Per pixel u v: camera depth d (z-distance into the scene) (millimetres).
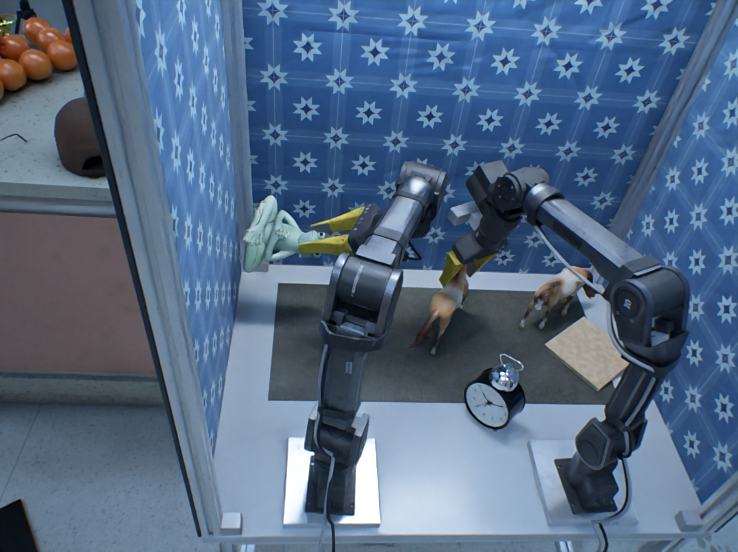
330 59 1060
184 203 735
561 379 1233
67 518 1686
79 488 1749
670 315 835
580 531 1009
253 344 1225
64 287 1547
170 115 650
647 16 1034
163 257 535
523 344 1290
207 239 906
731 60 1024
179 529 1693
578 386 1224
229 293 1174
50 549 1624
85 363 1766
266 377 1170
